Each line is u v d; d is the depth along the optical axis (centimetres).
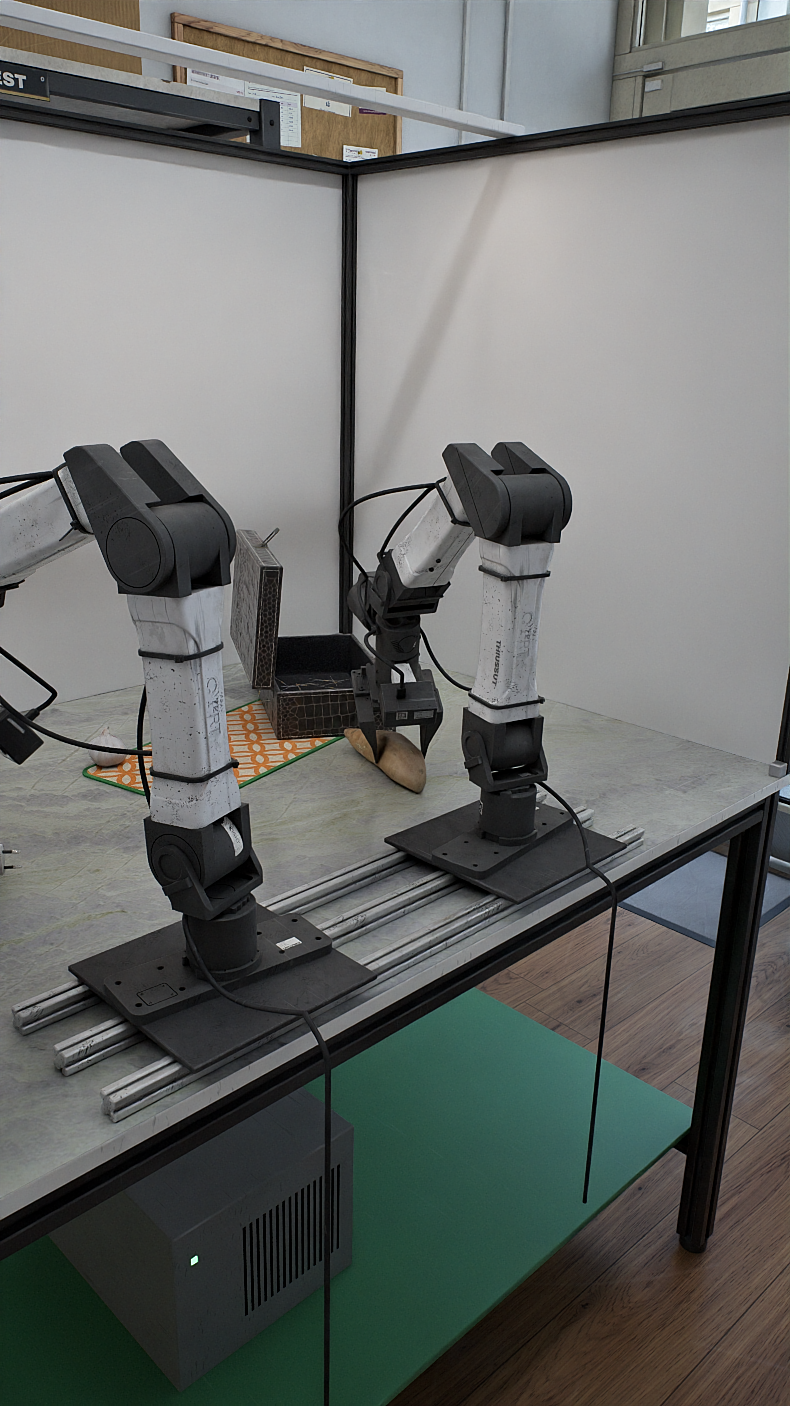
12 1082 84.1
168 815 88.5
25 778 142.6
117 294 162.3
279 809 134.8
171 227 165.8
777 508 144.2
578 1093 177.8
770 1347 159.5
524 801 116.8
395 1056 186.1
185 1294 121.8
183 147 163.2
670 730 163.8
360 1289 139.8
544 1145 165.9
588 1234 179.2
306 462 196.0
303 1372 128.3
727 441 147.3
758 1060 224.5
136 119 189.4
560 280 161.0
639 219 149.8
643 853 125.4
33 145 148.3
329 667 188.8
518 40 271.6
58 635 169.4
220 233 172.1
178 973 92.6
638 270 151.5
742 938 156.1
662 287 149.5
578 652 173.3
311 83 132.1
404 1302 138.1
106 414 165.9
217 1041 85.3
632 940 269.4
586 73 291.1
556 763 151.8
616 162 150.5
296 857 122.2
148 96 167.3
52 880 115.8
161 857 89.4
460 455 110.5
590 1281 170.2
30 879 115.9
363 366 194.6
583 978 252.6
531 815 118.3
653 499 157.5
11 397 154.8
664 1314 164.6
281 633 201.9
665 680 162.6
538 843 120.2
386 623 134.1
